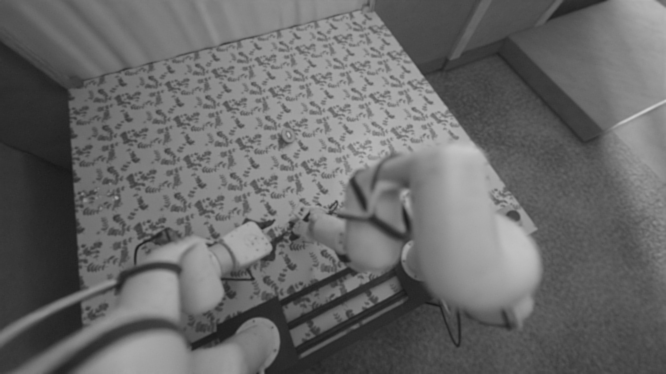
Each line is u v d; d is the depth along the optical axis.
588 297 1.465
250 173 0.872
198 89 1.005
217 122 0.948
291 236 0.708
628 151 1.890
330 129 0.960
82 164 0.856
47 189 1.213
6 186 1.043
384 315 0.721
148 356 0.194
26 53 0.826
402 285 0.729
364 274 0.760
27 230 1.055
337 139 0.944
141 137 0.907
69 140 1.229
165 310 0.306
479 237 0.221
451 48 1.949
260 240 0.633
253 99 0.998
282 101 1.001
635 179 1.796
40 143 1.173
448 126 0.992
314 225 0.598
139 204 0.811
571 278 1.503
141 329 0.207
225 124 0.946
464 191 0.234
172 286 0.334
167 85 1.005
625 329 1.408
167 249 0.379
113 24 0.885
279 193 0.848
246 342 0.496
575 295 1.466
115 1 0.833
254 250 0.607
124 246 0.758
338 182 0.875
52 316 1.011
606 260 1.556
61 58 0.906
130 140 0.901
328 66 1.087
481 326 1.379
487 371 1.299
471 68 2.155
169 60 1.058
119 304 0.308
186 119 0.947
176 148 0.897
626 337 1.392
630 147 1.904
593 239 1.605
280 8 1.079
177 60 1.060
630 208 1.704
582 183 1.763
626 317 1.432
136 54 0.998
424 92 1.055
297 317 0.706
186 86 1.008
